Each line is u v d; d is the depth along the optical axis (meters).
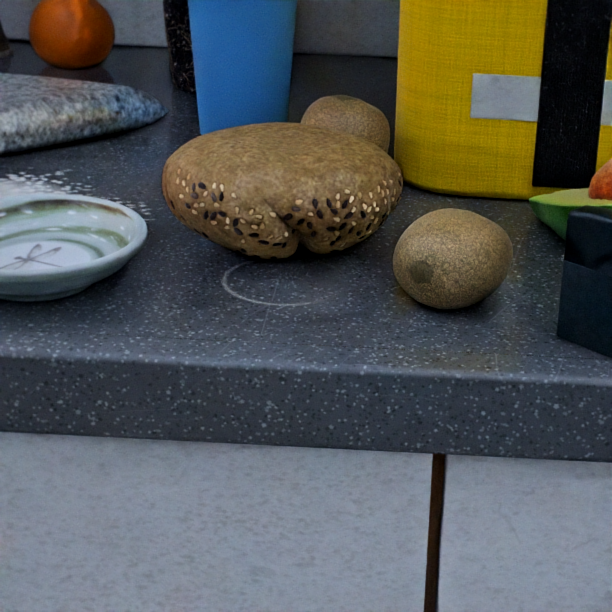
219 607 0.554
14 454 0.528
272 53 0.747
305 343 0.544
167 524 0.538
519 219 0.686
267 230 0.592
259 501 0.532
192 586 0.550
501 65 0.680
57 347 0.499
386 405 0.498
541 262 0.633
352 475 0.526
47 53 0.914
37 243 0.609
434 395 0.496
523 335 0.559
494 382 0.493
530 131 0.693
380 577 0.545
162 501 0.534
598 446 0.502
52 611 0.558
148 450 0.525
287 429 0.504
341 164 0.602
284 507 0.533
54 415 0.506
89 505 0.536
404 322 0.566
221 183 0.592
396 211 0.691
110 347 0.501
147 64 0.950
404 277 0.570
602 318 0.538
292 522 0.536
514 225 0.678
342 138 0.628
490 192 0.708
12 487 0.534
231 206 0.589
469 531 0.534
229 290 0.591
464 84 0.685
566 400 0.494
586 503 0.527
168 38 0.880
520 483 0.524
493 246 0.565
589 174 0.698
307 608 0.552
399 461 0.522
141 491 0.533
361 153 0.616
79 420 0.506
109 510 0.537
